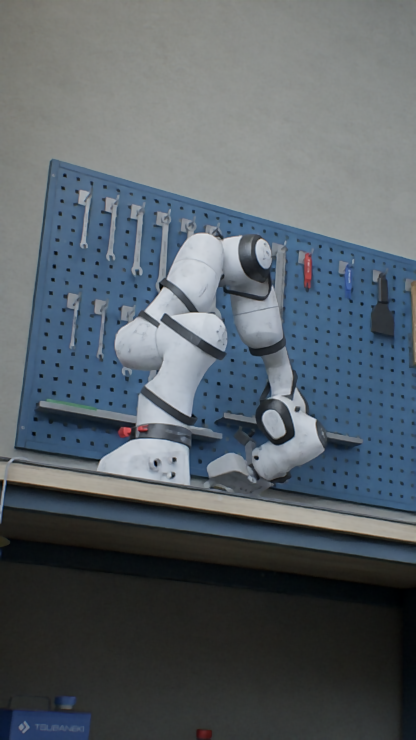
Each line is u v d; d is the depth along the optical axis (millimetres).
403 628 2922
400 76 3529
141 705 2619
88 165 2929
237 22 3283
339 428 3054
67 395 2733
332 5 3472
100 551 2604
